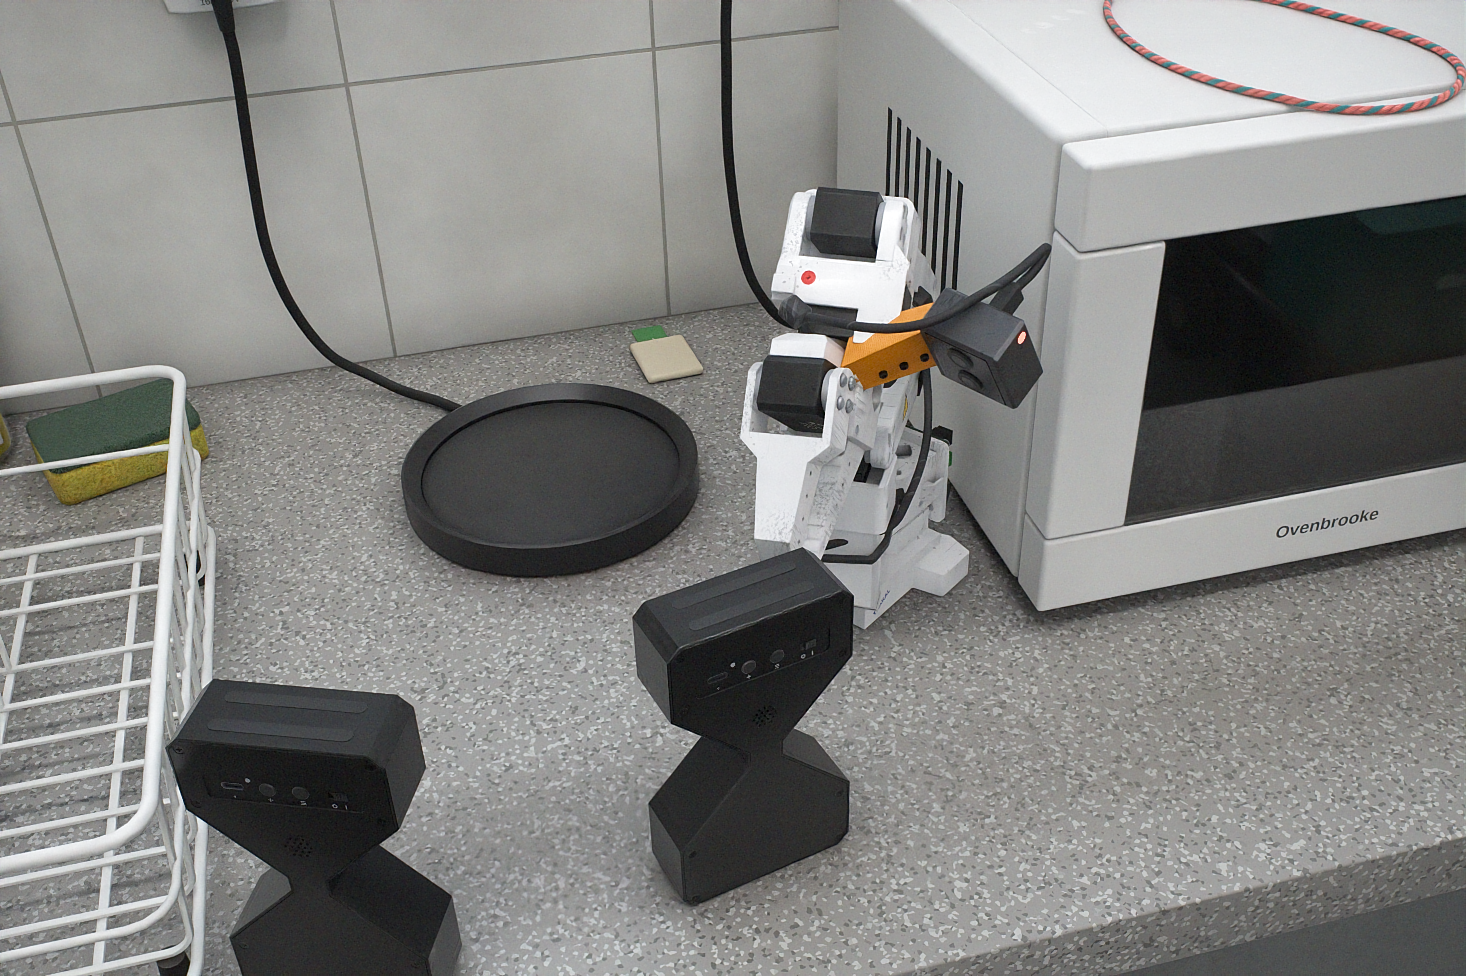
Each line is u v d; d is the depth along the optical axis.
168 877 0.698
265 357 1.059
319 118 0.976
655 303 1.113
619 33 0.995
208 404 1.039
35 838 0.720
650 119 1.033
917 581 0.849
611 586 0.863
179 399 0.803
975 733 0.759
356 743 0.550
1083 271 0.695
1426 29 0.789
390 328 1.070
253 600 0.862
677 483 0.913
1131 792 0.724
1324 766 0.734
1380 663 0.792
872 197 0.680
